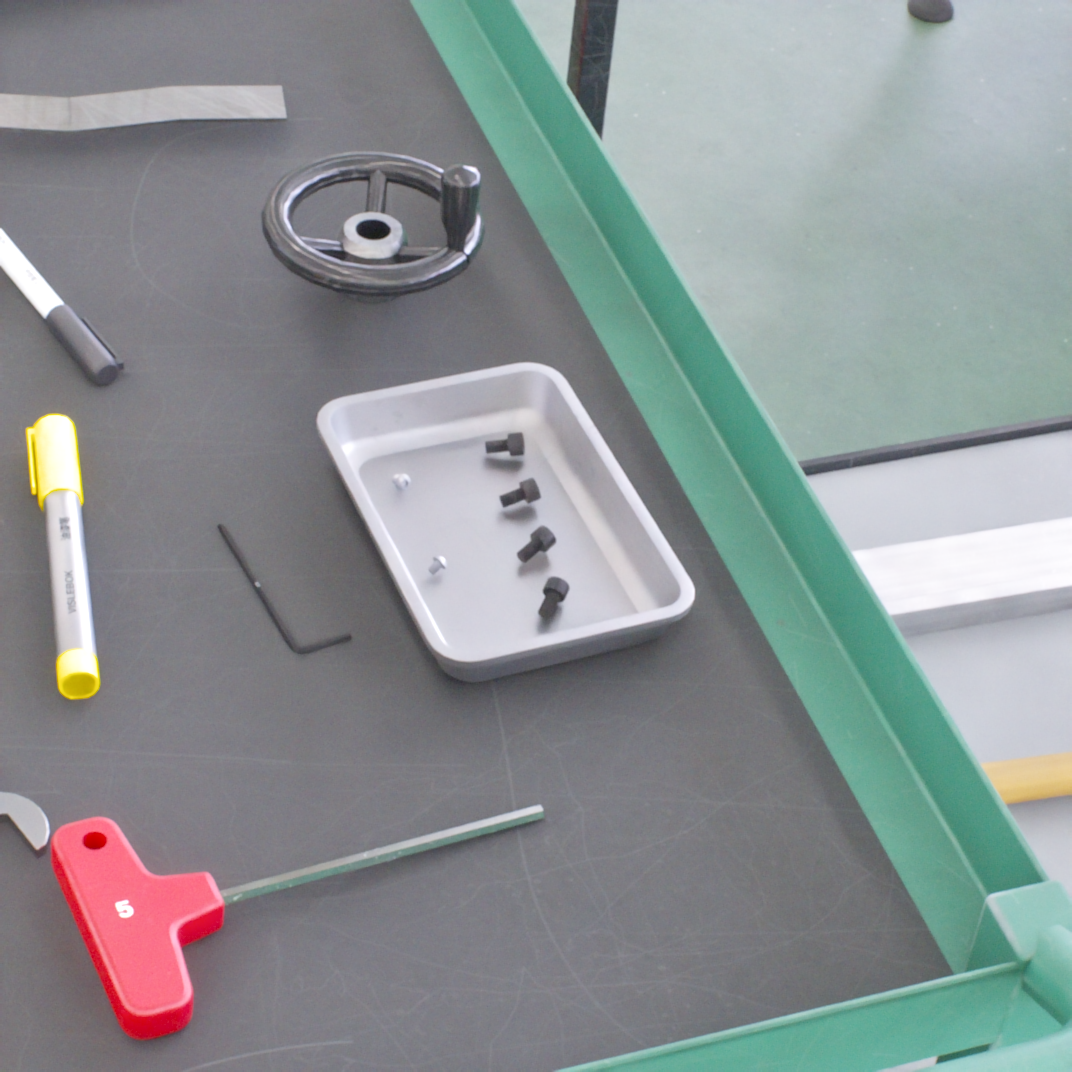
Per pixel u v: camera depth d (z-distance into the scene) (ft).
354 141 4.251
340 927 3.091
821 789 3.313
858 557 5.449
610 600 3.522
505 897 3.144
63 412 3.712
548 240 4.104
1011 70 9.642
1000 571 5.454
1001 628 5.345
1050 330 8.524
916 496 5.619
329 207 4.116
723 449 3.776
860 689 3.450
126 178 4.127
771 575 3.594
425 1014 3.010
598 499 3.633
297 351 3.853
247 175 4.159
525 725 3.351
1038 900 3.018
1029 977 2.961
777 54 9.585
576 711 3.376
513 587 3.525
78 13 4.457
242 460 3.671
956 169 9.146
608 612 3.506
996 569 5.458
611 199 4.056
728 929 3.137
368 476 3.661
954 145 9.253
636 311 3.992
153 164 4.160
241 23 4.476
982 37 9.791
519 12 4.332
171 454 3.667
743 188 8.955
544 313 3.967
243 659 3.393
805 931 3.145
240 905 3.102
